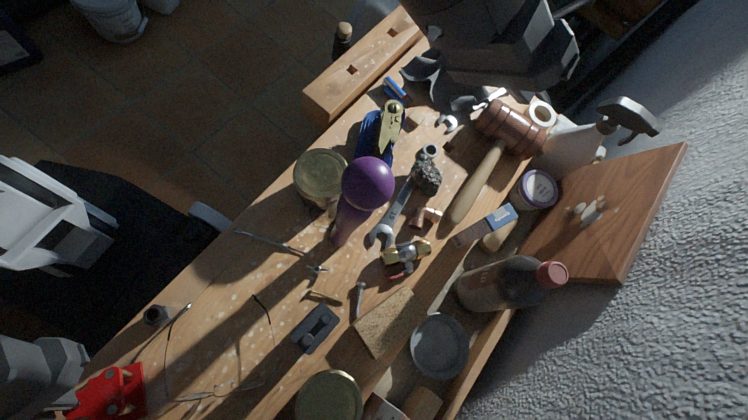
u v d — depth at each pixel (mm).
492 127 715
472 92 761
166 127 1530
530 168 821
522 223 773
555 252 657
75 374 364
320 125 770
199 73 1635
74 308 1126
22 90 1465
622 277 524
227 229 608
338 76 743
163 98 1566
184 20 1703
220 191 1490
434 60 765
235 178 1519
